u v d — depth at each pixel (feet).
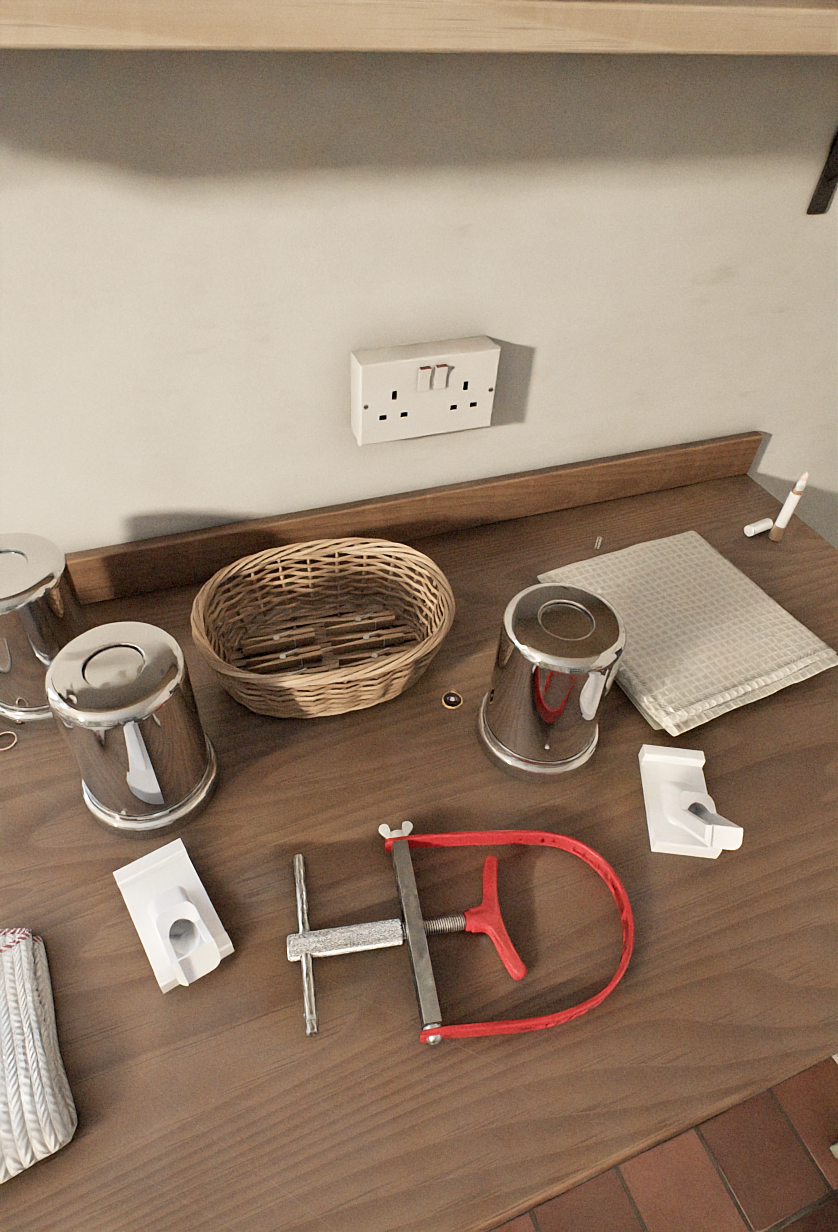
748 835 2.014
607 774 2.137
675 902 1.865
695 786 2.087
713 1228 3.755
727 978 1.734
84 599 2.507
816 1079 4.272
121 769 1.725
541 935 1.787
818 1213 3.823
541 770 2.068
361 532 2.759
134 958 1.696
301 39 1.142
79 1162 1.416
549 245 2.318
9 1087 1.437
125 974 1.670
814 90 2.288
